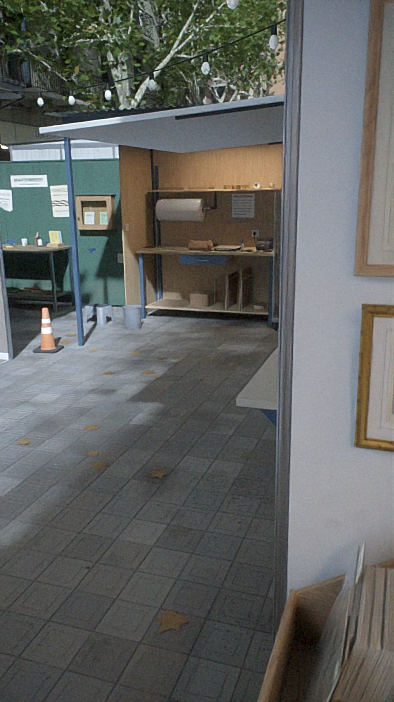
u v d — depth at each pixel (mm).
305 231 1245
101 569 2738
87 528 3065
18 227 8893
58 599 2543
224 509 3224
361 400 1260
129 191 7508
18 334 7190
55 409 4723
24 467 3748
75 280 6438
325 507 1390
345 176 1194
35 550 2892
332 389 1313
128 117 2045
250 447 3985
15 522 3133
